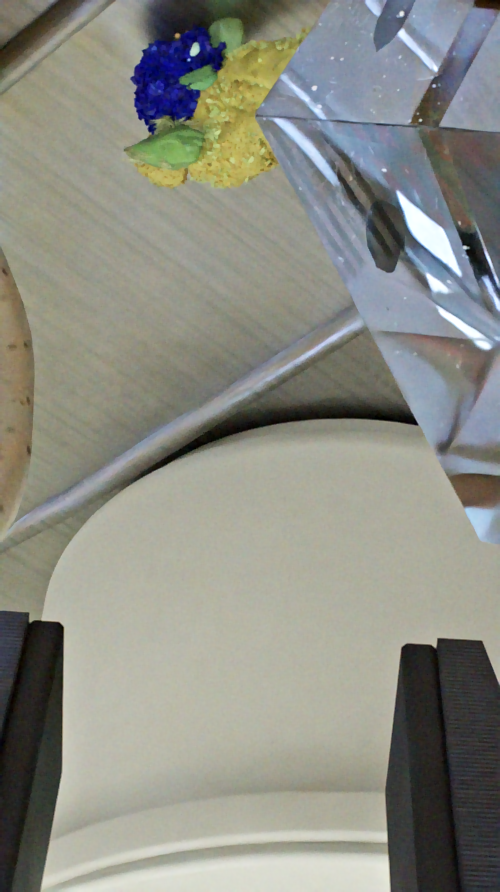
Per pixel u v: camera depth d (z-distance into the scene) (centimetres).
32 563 31.5
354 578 25.3
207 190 25.4
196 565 26.0
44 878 23.2
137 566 26.7
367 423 28.2
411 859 9.8
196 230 25.9
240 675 24.5
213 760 23.7
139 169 22.8
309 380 28.0
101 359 27.8
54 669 10.8
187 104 22.3
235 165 21.9
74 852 23.2
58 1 23.2
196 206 25.6
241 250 26.1
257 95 21.8
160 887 22.4
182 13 23.3
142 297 26.9
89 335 27.5
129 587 26.5
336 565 25.4
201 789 23.2
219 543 26.1
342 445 26.9
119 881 22.4
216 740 23.9
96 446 29.3
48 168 25.2
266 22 23.3
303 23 23.3
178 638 25.3
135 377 28.1
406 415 28.5
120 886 22.5
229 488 26.8
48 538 31.0
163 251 26.2
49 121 24.6
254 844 22.2
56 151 25.0
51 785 11.0
